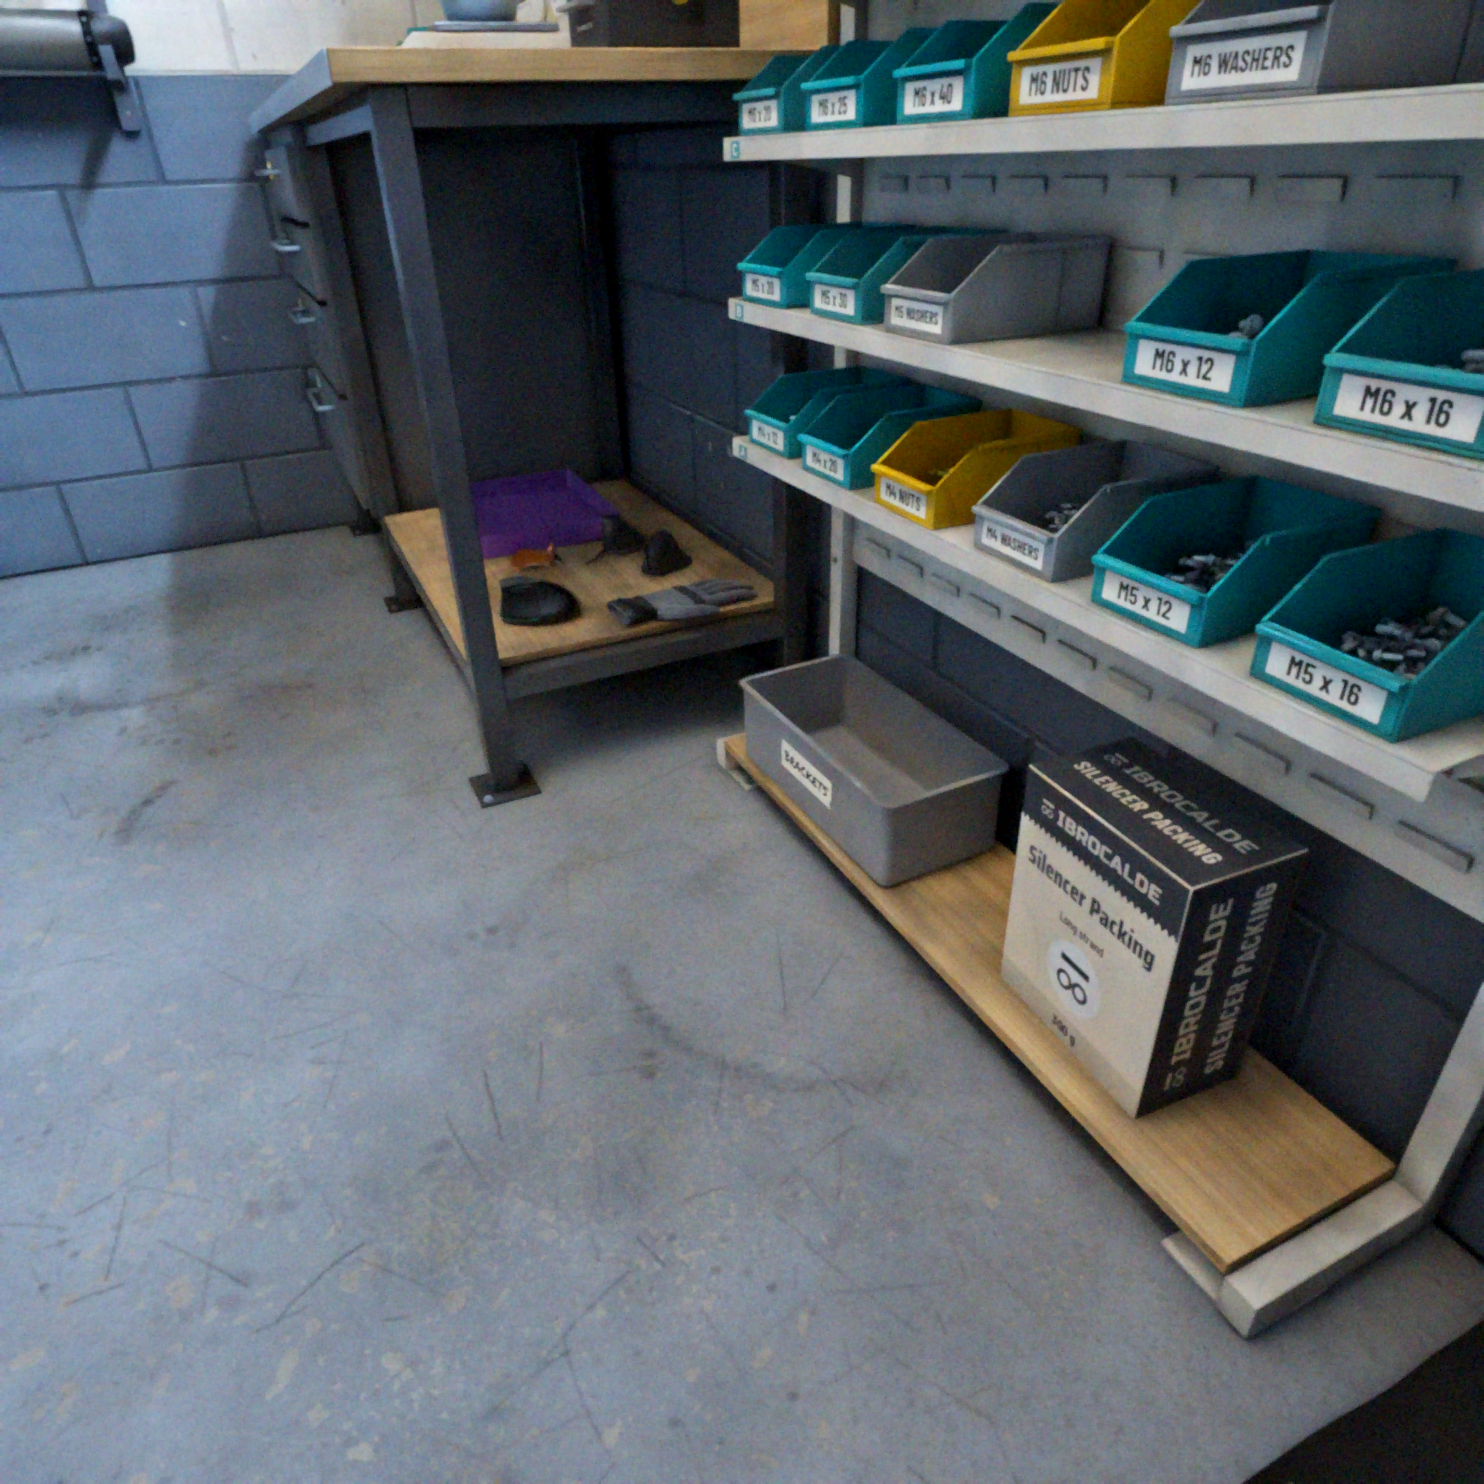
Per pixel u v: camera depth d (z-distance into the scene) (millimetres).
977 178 1032
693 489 1977
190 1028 1110
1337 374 571
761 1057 1048
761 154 1061
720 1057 1050
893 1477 712
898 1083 1013
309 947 1220
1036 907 964
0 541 2359
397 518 2039
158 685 1863
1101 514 815
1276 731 872
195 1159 962
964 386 1137
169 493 2465
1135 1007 857
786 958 1176
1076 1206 889
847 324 993
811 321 1051
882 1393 761
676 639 1518
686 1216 893
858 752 1451
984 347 853
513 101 1115
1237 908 800
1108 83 658
